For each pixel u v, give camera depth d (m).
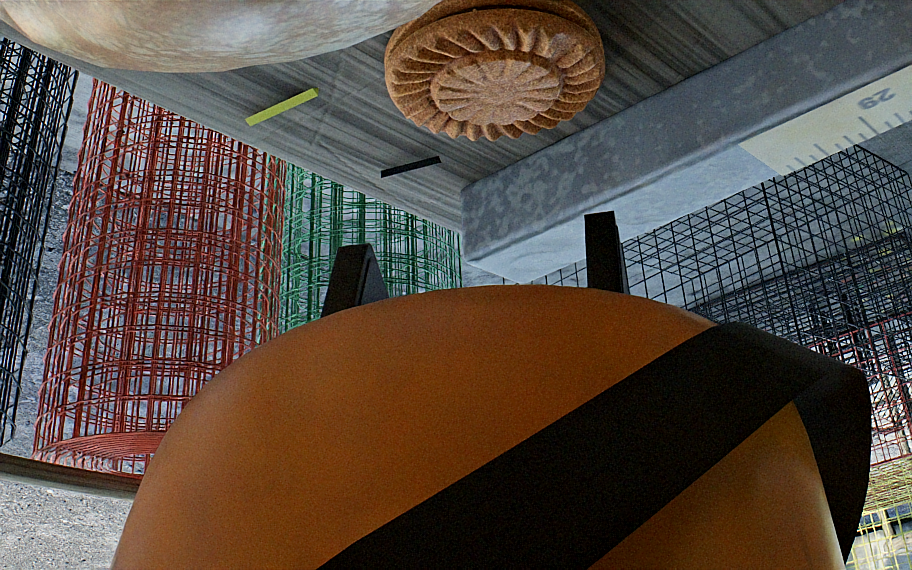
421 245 2.054
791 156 0.231
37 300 1.995
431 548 0.065
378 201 1.721
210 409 0.096
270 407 0.092
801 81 0.219
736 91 0.227
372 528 0.077
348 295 0.125
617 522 0.070
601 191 0.236
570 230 0.244
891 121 0.226
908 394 2.956
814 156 0.233
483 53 0.195
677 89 0.237
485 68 0.197
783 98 0.220
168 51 0.103
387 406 0.088
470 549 0.066
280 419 0.090
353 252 0.132
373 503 0.079
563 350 0.095
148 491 0.092
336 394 0.091
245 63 0.115
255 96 0.216
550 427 0.081
